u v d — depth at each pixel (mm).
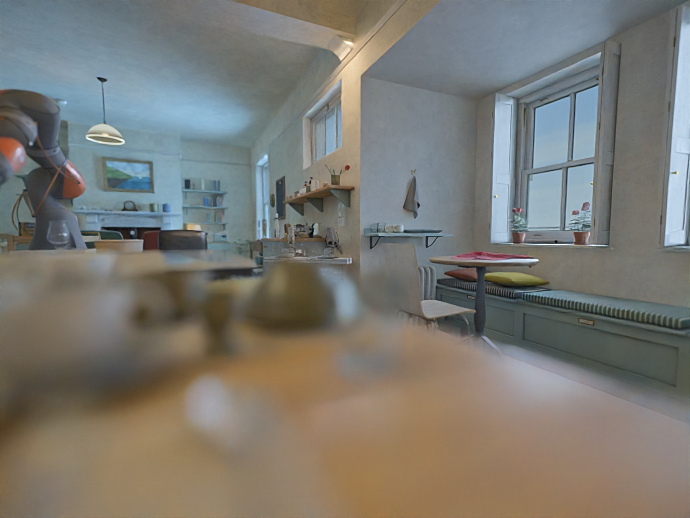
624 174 2256
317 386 275
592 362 2026
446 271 3309
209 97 4737
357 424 220
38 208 1740
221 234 6881
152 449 186
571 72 2650
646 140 2147
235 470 170
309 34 2834
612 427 218
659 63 2083
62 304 242
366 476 173
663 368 1741
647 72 2136
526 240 3093
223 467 172
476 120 3342
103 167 5923
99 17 3043
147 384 280
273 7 2560
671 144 1940
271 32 2808
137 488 158
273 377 293
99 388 257
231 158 7177
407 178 3056
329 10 2739
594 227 2307
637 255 2205
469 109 3298
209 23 3109
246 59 3727
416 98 3041
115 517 142
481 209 3331
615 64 2255
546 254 2749
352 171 2991
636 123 2191
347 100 3035
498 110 3015
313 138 4157
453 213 3299
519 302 2424
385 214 2986
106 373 282
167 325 449
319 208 3619
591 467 180
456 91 3118
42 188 1815
